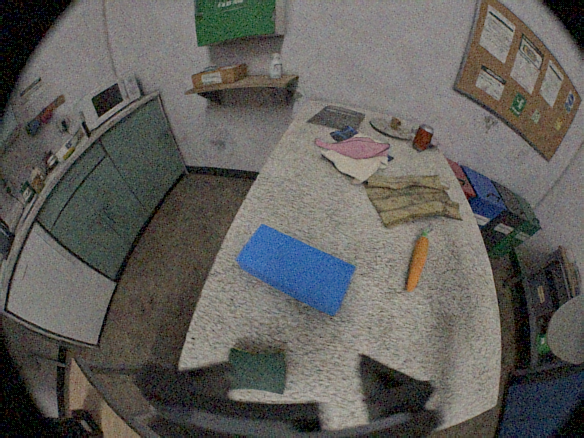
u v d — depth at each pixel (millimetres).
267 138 1183
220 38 513
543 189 718
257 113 1031
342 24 521
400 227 401
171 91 878
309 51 675
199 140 1253
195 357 221
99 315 626
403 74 666
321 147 573
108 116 597
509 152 715
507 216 769
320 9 466
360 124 711
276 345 252
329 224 394
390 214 408
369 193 457
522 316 807
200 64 736
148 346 697
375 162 514
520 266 1020
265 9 402
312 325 275
